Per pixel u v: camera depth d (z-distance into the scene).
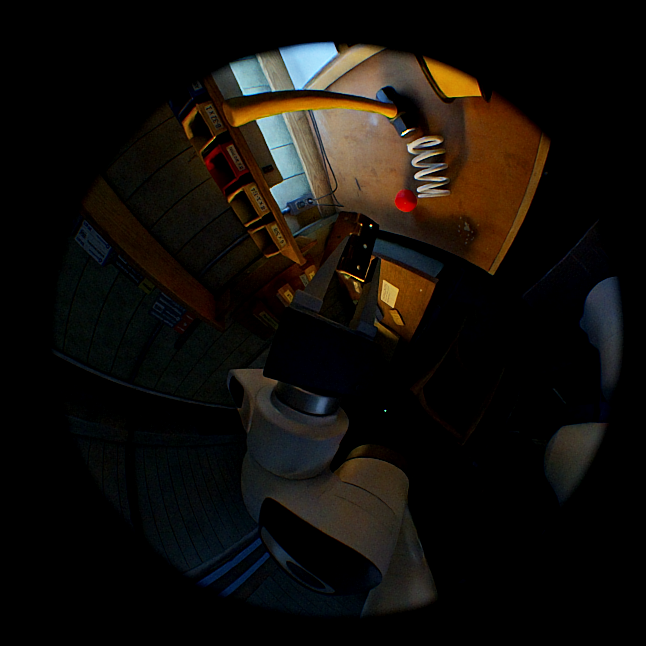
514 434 0.419
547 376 0.372
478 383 1.402
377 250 0.486
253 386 0.108
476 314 0.988
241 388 0.100
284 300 0.704
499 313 0.756
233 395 0.105
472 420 0.749
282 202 0.407
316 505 0.057
